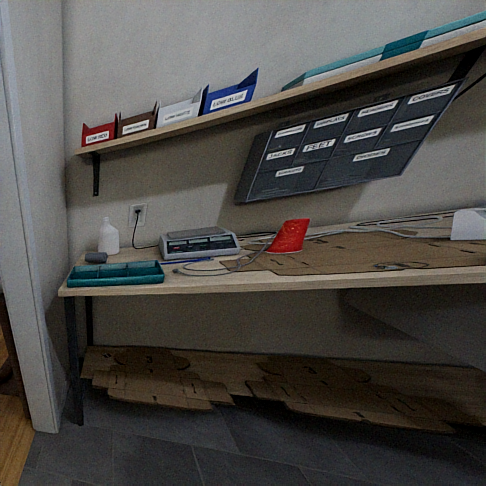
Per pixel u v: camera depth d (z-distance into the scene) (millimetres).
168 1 1088
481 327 908
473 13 989
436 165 1132
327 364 1443
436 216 1107
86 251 1559
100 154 1328
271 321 1523
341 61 929
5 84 711
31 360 1179
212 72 1131
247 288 833
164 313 1649
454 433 1290
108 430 1400
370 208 1217
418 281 743
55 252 1295
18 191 822
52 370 1327
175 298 1584
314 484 1130
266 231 1322
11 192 822
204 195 1306
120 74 1192
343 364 1454
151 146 1268
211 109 1009
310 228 1261
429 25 1008
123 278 941
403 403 1215
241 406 1465
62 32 1182
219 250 1088
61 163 1308
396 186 1174
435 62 1034
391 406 1205
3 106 727
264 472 1172
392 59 886
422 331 1038
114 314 1743
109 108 1246
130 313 1709
